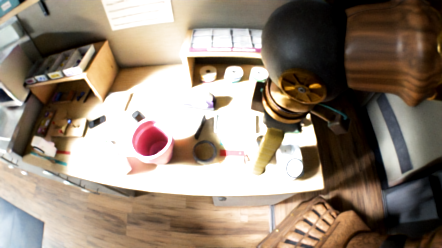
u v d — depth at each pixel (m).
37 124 0.712
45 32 0.599
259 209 1.251
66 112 0.751
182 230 1.169
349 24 0.094
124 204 1.243
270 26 0.132
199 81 0.828
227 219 1.217
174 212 1.237
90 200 1.229
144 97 0.785
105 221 1.153
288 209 1.239
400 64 0.072
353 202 1.214
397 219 0.968
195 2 0.613
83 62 0.601
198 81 0.828
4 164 1.278
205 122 0.719
